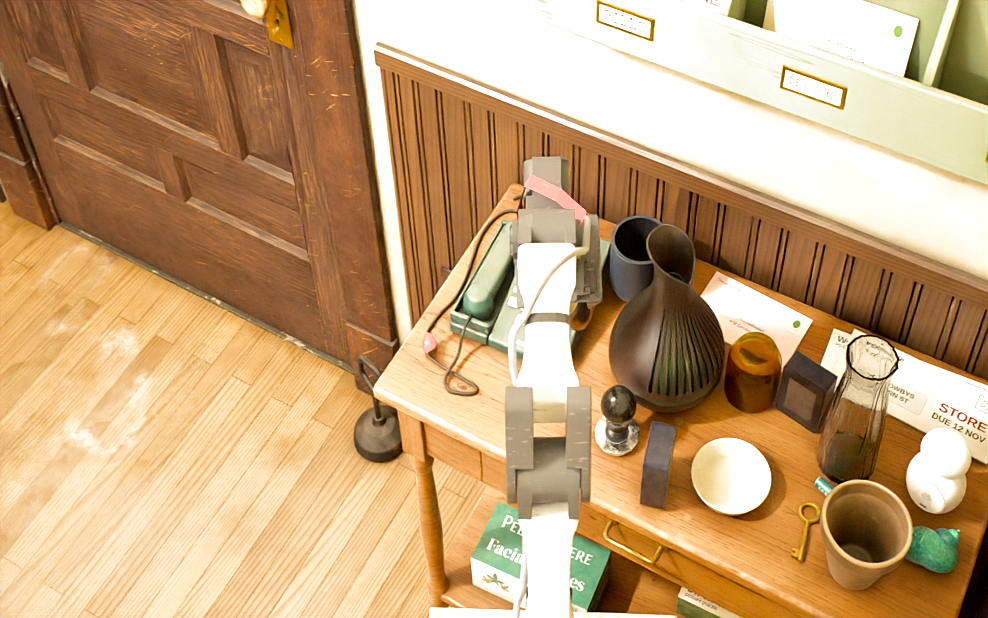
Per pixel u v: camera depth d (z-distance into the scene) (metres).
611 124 1.935
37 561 2.599
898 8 1.540
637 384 1.757
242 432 2.769
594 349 1.889
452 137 2.133
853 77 1.531
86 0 2.494
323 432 2.761
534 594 1.397
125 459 2.739
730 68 1.621
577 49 1.875
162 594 2.543
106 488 2.697
